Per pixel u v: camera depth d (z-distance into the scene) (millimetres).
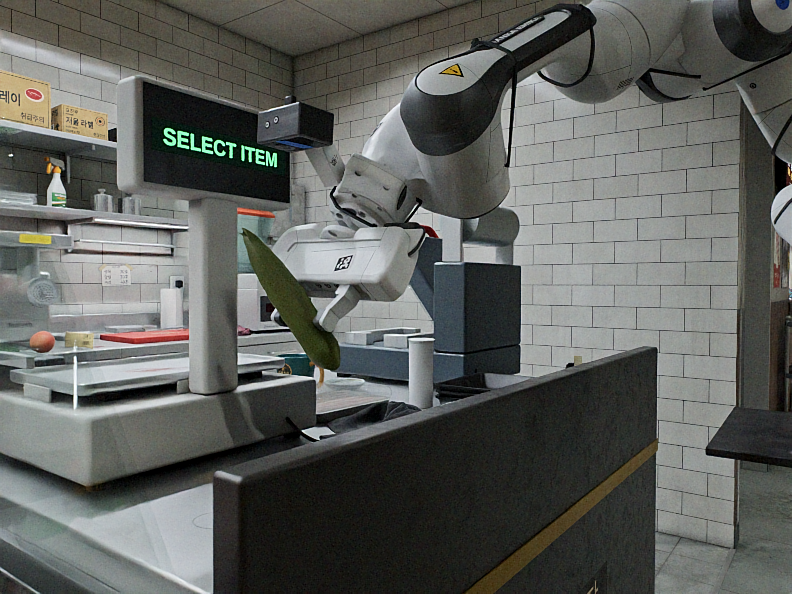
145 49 3190
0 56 2647
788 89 795
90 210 2814
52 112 2677
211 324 828
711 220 2579
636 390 1321
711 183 2577
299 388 964
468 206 681
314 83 3926
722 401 2566
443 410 711
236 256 862
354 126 3734
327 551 534
